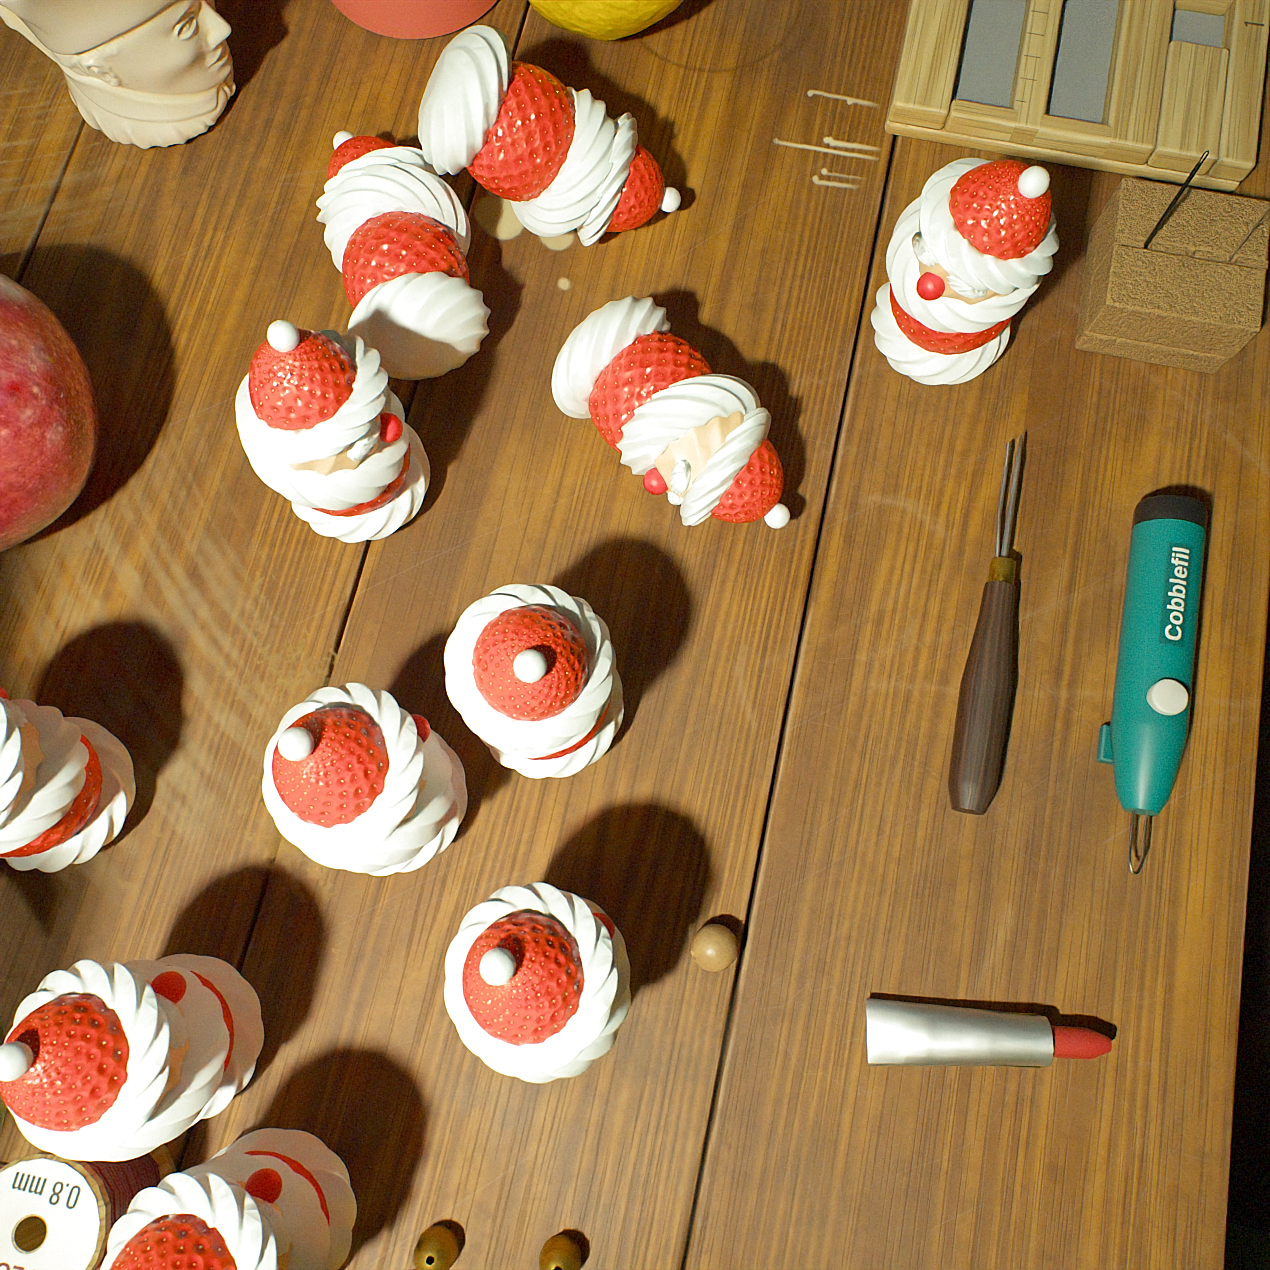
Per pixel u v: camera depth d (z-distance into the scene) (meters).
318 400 0.297
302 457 0.302
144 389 0.386
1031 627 0.363
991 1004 0.333
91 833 0.328
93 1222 0.277
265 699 0.357
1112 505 0.374
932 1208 0.318
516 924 0.263
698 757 0.352
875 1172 0.321
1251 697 0.357
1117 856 0.344
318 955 0.336
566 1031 0.261
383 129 0.414
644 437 0.338
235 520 0.373
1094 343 0.383
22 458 0.316
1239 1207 1.046
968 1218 0.317
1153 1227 0.317
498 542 0.371
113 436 0.382
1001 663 0.346
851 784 0.350
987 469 0.378
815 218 0.404
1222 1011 0.332
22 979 0.335
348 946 0.337
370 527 0.355
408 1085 0.327
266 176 0.409
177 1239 0.244
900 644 0.362
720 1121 0.324
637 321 0.344
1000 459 0.379
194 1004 0.287
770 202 0.406
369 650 0.361
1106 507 0.374
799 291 0.396
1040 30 0.406
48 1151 0.264
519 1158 0.322
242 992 0.320
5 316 0.314
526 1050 0.263
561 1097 0.326
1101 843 0.345
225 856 0.344
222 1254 0.247
